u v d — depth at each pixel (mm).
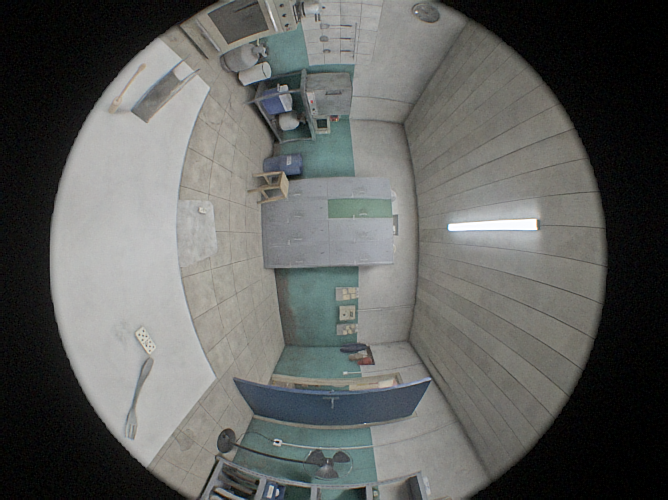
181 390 149
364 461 619
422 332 2237
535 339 329
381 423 1102
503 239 799
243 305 1614
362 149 2337
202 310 969
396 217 2158
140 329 112
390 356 2366
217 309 1160
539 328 322
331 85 1141
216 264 1208
